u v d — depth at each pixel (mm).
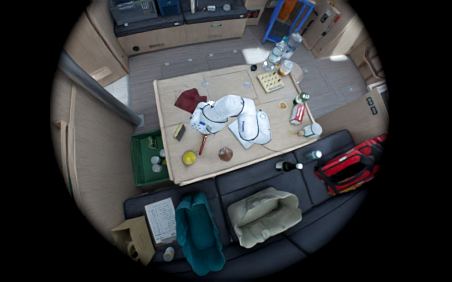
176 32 1848
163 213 1018
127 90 1791
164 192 1083
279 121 1072
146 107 1748
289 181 1181
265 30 2389
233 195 1113
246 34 2308
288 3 2290
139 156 1556
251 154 974
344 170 1136
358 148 986
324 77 2189
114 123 1245
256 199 994
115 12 1413
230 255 887
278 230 819
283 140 1027
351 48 2262
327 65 2286
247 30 2343
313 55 2322
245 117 569
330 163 1126
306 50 2341
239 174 1171
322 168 1173
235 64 2085
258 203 908
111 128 1175
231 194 1115
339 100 2075
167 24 1688
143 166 1516
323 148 1309
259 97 1122
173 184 1501
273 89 1130
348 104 1372
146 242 882
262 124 731
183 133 961
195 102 1029
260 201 950
